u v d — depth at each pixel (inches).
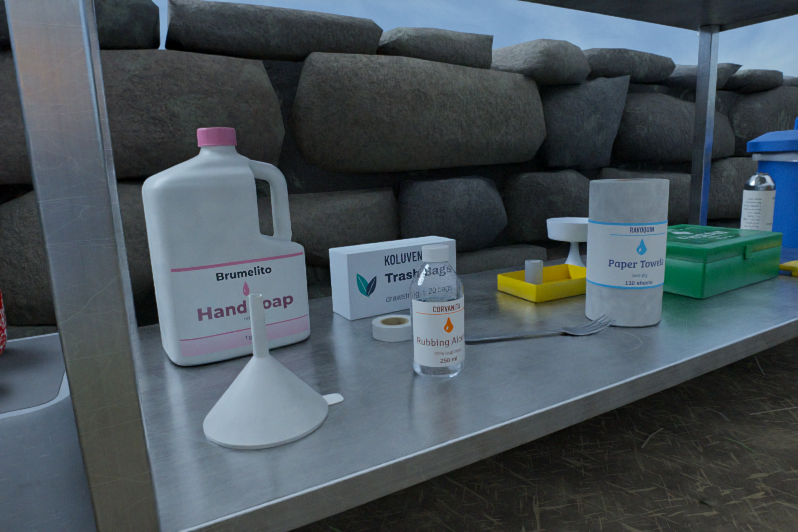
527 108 57.13
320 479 15.06
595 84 62.50
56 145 10.52
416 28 49.66
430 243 33.02
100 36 37.37
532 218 61.74
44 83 10.25
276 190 27.20
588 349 24.59
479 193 55.24
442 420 18.32
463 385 21.16
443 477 27.95
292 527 14.53
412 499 26.19
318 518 14.90
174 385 22.19
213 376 23.05
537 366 22.81
